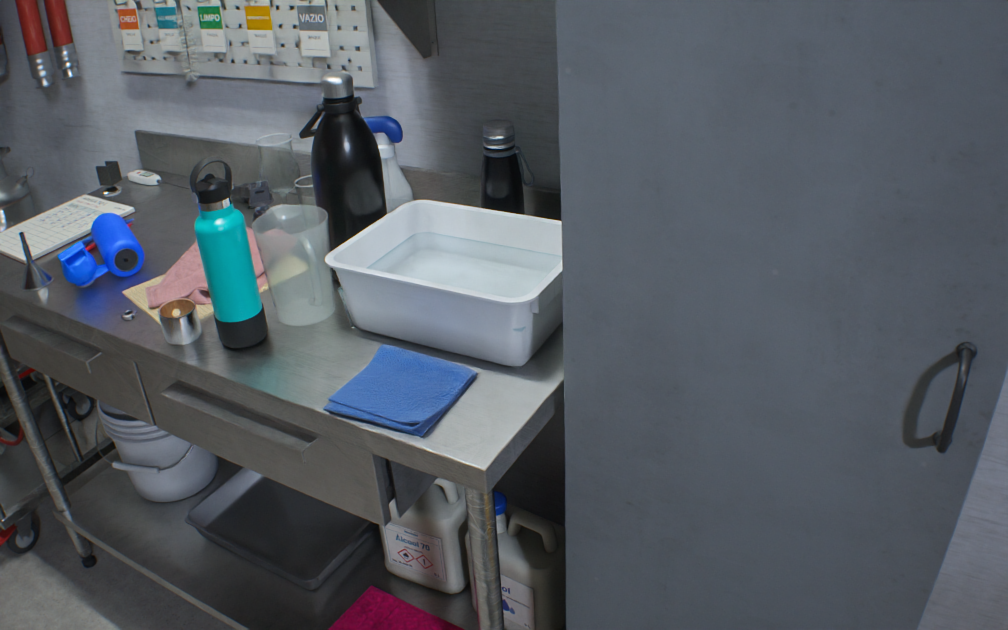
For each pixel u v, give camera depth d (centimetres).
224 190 112.7
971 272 73.1
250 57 163.8
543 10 131.4
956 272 73.9
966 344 76.1
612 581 117.8
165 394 124.1
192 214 171.6
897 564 91.9
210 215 113.1
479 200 153.6
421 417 103.2
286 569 168.1
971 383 77.8
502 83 141.6
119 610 189.9
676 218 86.7
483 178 136.2
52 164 226.4
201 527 179.5
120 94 195.6
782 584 102.2
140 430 183.2
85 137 211.6
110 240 145.0
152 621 187.1
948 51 65.5
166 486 193.0
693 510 104.0
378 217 134.7
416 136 156.0
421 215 138.5
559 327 124.3
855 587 96.5
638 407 100.8
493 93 143.4
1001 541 131.7
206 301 135.2
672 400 97.8
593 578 119.6
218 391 119.0
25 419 178.5
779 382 89.3
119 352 129.8
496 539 110.9
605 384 101.8
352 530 185.9
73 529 191.1
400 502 116.6
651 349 96.0
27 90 217.0
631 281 93.1
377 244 130.7
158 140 193.2
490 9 136.0
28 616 187.0
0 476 210.8
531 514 149.8
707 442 98.0
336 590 170.5
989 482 128.3
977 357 76.3
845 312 81.7
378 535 184.6
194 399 122.6
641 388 99.3
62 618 187.0
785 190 79.3
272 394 112.4
